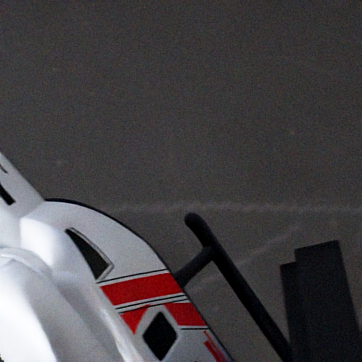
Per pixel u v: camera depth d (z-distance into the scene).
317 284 0.079
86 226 0.083
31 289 0.078
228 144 0.228
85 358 0.079
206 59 0.221
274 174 0.234
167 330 0.085
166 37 0.217
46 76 0.210
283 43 0.226
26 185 0.086
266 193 0.234
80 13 0.209
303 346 0.074
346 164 0.239
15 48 0.207
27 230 0.082
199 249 0.232
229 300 0.238
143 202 0.225
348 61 0.232
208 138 0.226
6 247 0.082
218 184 0.230
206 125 0.225
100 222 0.085
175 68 0.219
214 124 0.226
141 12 0.214
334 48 0.230
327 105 0.234
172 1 0.215
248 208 0.234
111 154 0.219
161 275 0.088
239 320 0.240
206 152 0.227
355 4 0.229
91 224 0.084
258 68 0.226
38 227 0.082
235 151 0.229
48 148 0.214
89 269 0.080
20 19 0.206
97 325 0.080
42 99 0.211
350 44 0.232
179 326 0.087
